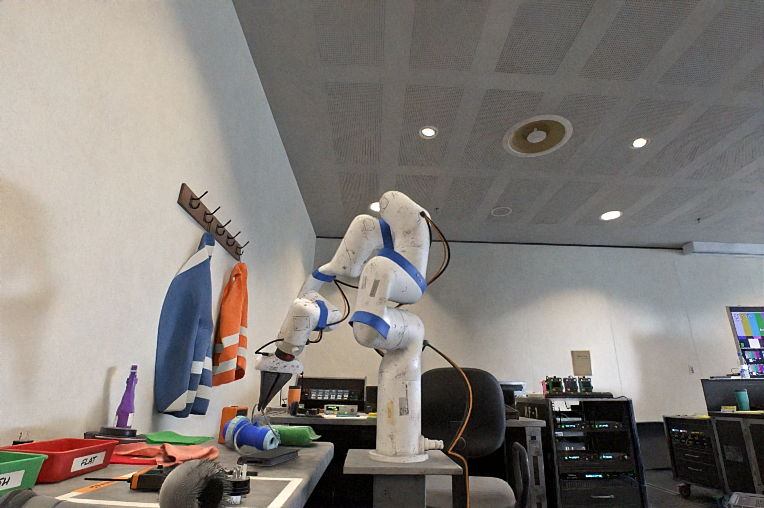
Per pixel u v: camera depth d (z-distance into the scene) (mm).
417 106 2891
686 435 3200
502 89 2703
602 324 5086
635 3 2046
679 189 3942
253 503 546
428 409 1562
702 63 2402
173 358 1532
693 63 2407
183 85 1621
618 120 2967
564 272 5331
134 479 571
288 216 3683
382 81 2660
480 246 5425
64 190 1007
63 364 1017
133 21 1259
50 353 973
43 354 950
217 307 2070
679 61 2399
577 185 3931
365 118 3033
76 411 1065
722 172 3605
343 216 4763
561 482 2114
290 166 3695
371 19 2202
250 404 2670
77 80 1031
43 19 904
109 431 882
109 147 1180
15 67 839
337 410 2398
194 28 1688
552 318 5093
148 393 1430
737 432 2666
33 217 912
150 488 572
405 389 775
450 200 4311
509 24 2209
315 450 1049
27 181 890
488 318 5064
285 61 2503
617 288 5275
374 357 4836
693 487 3481
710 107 2780
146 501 527
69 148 1018
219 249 2077
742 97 2663
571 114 2924
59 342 1003
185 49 1620
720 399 2952
